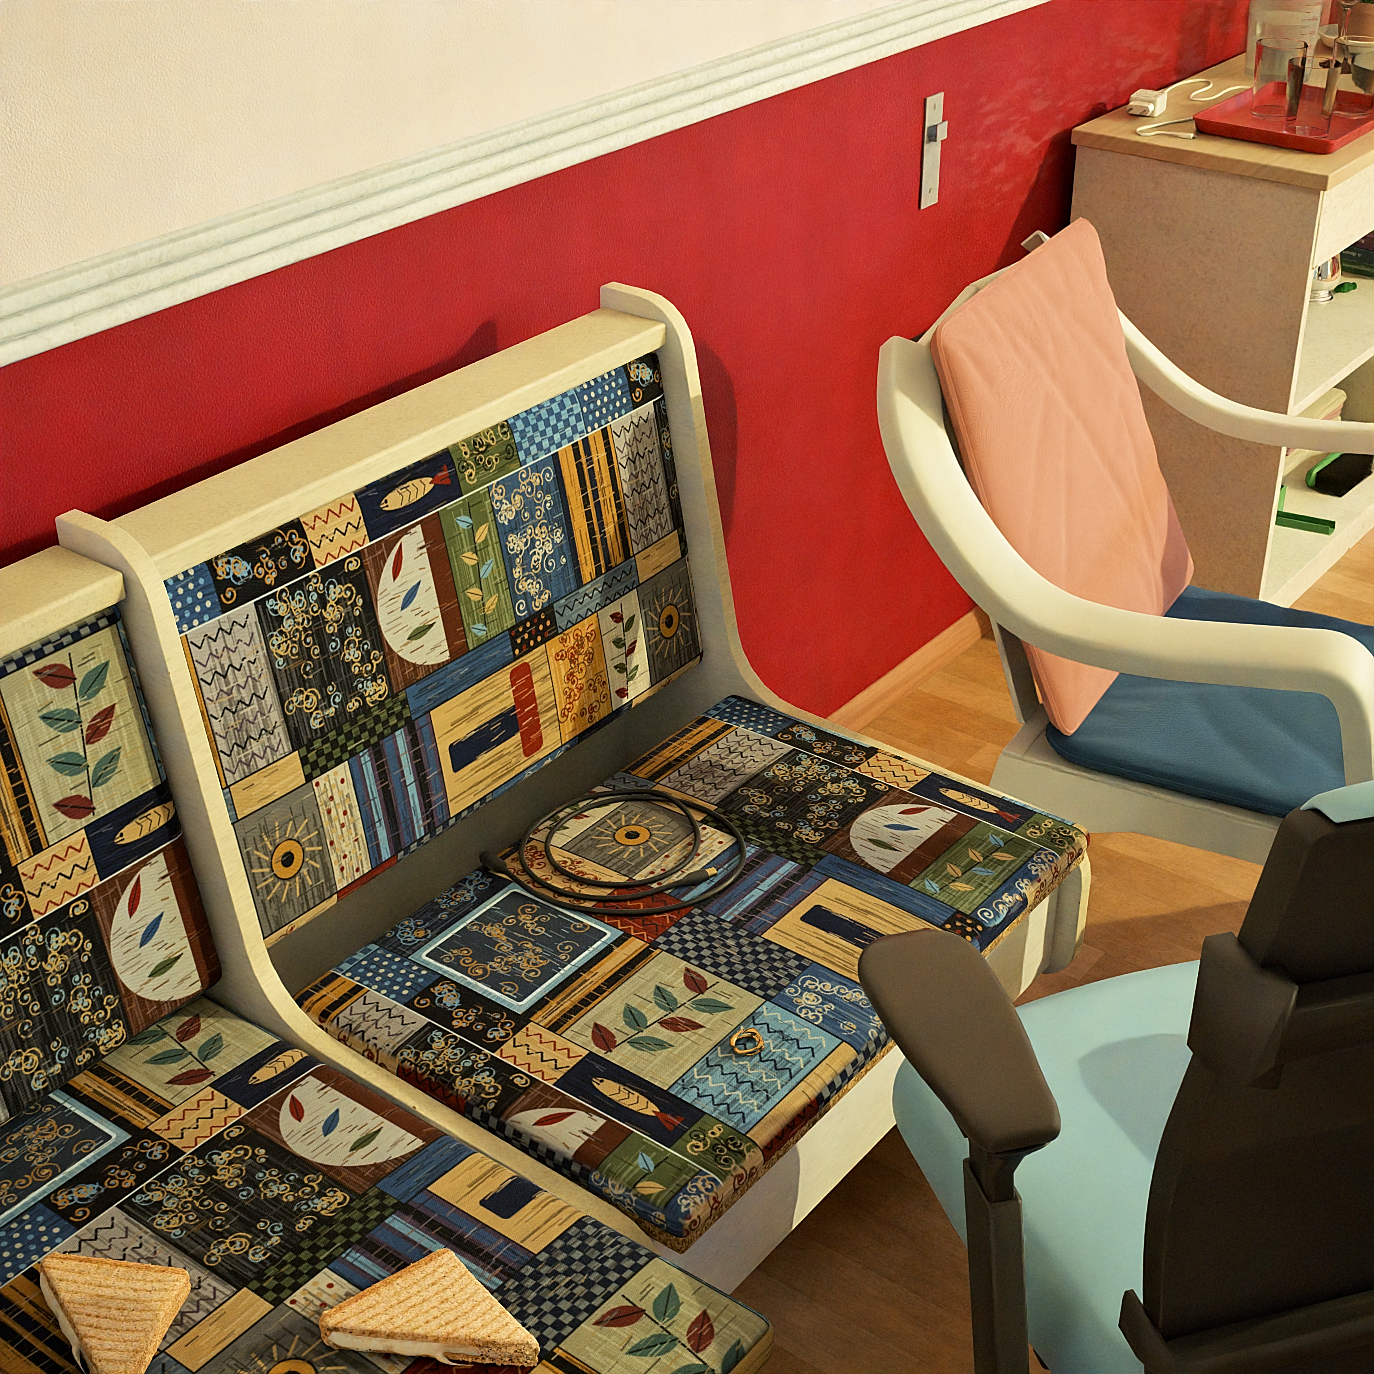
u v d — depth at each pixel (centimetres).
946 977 123.5
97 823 146.2
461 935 165.7
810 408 245.7
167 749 150.8
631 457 187.2
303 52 164.4
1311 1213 108.5
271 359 172.1
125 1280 130.2
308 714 160.2
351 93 170.0
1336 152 264.1
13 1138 144.8
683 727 195.1
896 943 126.6
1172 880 248.5
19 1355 127.3
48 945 144.3
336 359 178.3
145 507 152.9
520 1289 132.6
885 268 249.9
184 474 168.1
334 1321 127.2
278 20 161.3
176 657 146.7
